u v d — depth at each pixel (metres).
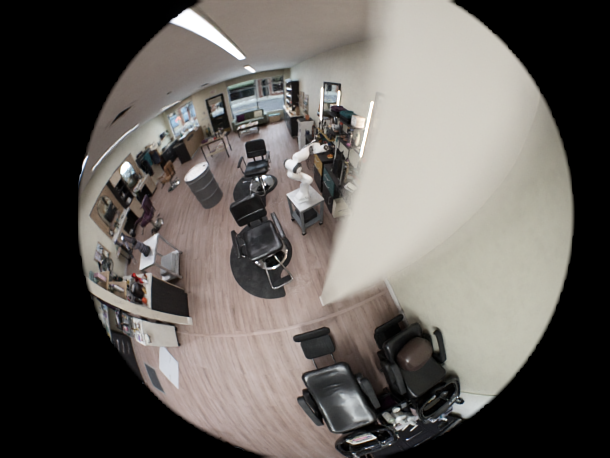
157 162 2.938
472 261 0.647
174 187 2.956
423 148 0.077
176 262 1.613
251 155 2.667
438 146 0.065
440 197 0.075
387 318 1.605
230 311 1.502
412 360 0.706
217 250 2.052
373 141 0.126
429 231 0.090
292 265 2.055
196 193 2.168
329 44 1.062
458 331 0.650
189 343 0.929
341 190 1.852
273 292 1.775
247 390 0.725
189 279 1.628
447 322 0.814
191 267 1.766
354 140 1.833
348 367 0.843
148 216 1.711
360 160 0.159
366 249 0.201
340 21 0.389
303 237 2.352
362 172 0.163
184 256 1.852
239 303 1.605
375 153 0.130
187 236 2.112
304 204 1.923
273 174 3.300
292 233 2.383
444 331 0.823
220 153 4.077
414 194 0.098
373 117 0.112
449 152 0.059
